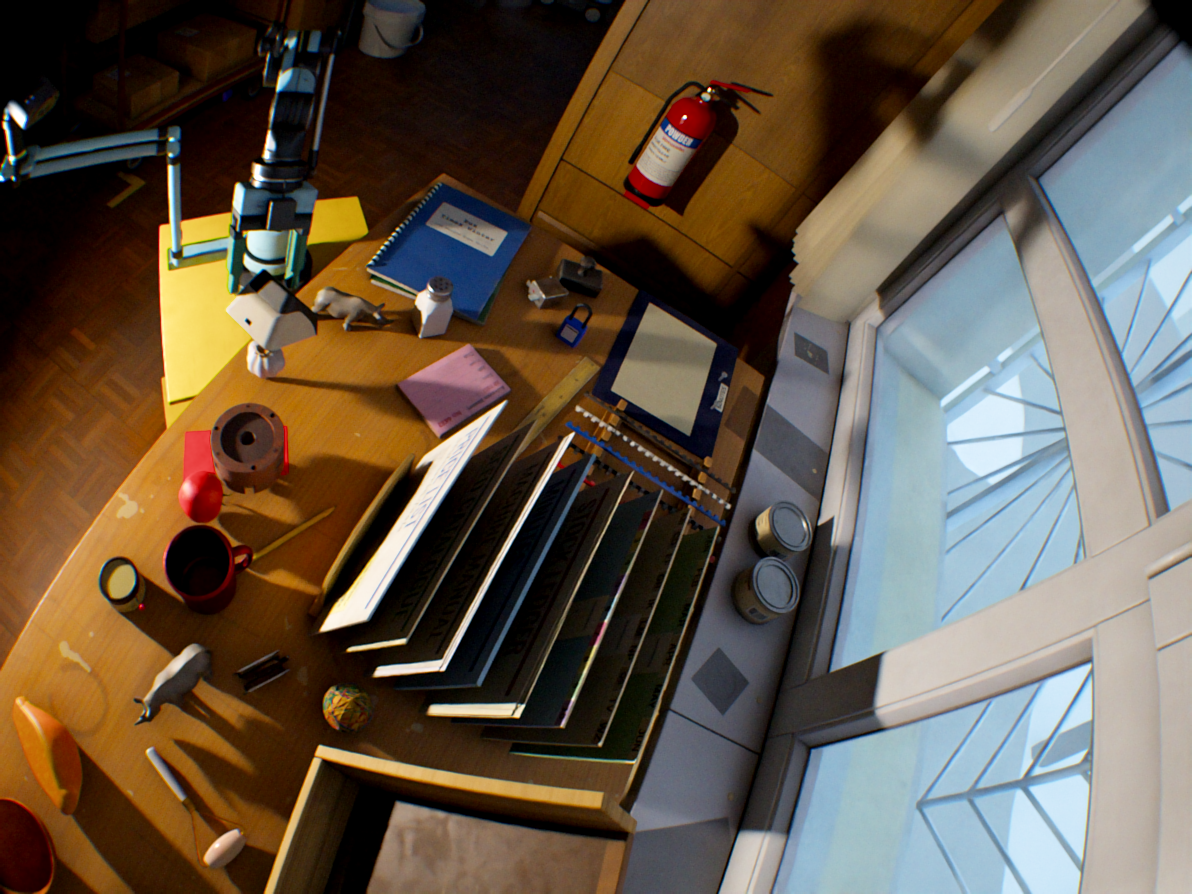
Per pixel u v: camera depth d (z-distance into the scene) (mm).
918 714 693
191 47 1535
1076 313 721
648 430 1078
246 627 675
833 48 1450
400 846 458
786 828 785
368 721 666
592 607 680
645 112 1822
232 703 629
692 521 1007
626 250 2268
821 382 1384
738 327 2210
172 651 617
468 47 2776
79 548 598
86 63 1368
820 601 1015
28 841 410
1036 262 870
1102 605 492
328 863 455
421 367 945
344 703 644
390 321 922
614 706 607
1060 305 765
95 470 1230
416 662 609
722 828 830
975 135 864
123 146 1427
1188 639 361
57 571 1089
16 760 449
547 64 2996
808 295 1215
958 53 915
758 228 2017
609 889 388
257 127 1926
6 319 1196
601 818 399
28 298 1256
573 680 614
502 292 1084
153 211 1581
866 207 1078
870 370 1364
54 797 427
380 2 2282
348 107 2181
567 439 729
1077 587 536
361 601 605
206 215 1673
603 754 627
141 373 1386
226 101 1916
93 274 1400
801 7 1383
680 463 1088
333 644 719
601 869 401
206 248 896
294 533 747
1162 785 318
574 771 783
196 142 1769
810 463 1242
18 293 1240
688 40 1581
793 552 1043
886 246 1100
